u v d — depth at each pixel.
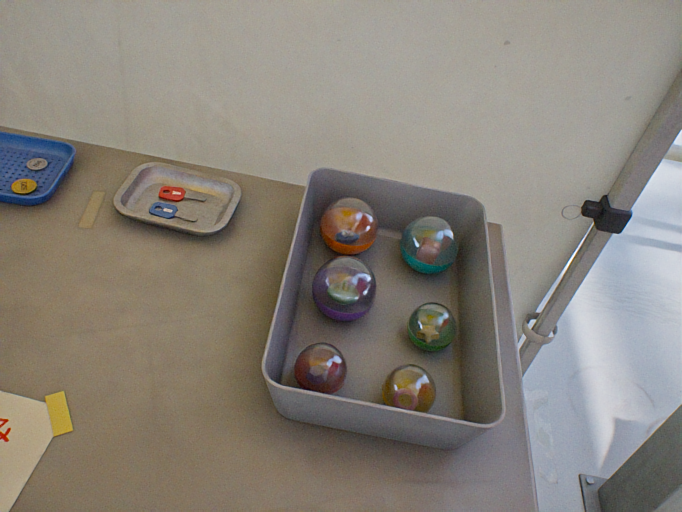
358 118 0.954
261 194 0.768
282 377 0.571
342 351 0.607
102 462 0.497
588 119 0.875
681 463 1.051
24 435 0.502
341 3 0.840
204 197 0.738
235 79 0.926
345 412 0.510
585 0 0.780
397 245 0.731
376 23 0.850
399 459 0.537
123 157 0.781
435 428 0.508
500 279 0.720
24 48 0.941
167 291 0.634
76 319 0.593
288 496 0.499
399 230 0.742
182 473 0.500
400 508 0.505
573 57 0.825
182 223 0.681
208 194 0.747
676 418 1.089
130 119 0.996
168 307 0.619
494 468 0.544
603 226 0.942
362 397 0.572
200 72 0.924
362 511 0.499
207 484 0.496
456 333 0.642
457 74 0.882
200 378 0.566
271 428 0.540
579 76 0.838
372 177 0.711
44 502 0.468
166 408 0.539
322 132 0.977
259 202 0.757
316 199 0.722
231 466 0.510
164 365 0.570
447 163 0.971
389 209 0.729
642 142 0.868
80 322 0.591
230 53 0.899
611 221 0.934
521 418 0.586
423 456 0.542
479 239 0.678
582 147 0.904
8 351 0.557
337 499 0.503
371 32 0.860
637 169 0.876
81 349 0.569
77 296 0.613
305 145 0.995
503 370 0.624
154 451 0.510
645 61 0.809
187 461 0.508
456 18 0.835
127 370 0.561
